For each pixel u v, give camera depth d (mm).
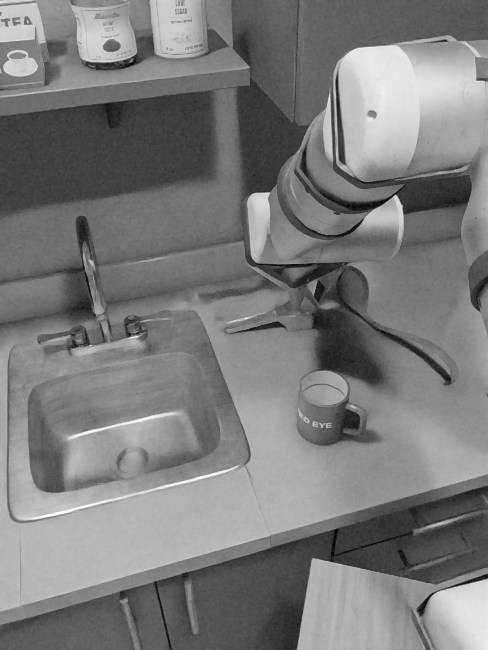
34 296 1210
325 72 770
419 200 1355
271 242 794
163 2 803
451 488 925
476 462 946
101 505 901
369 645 731
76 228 914
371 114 422
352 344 1159
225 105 1092
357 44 759
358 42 758
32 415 1064
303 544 986
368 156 434
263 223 773
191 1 806
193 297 1281
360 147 438
